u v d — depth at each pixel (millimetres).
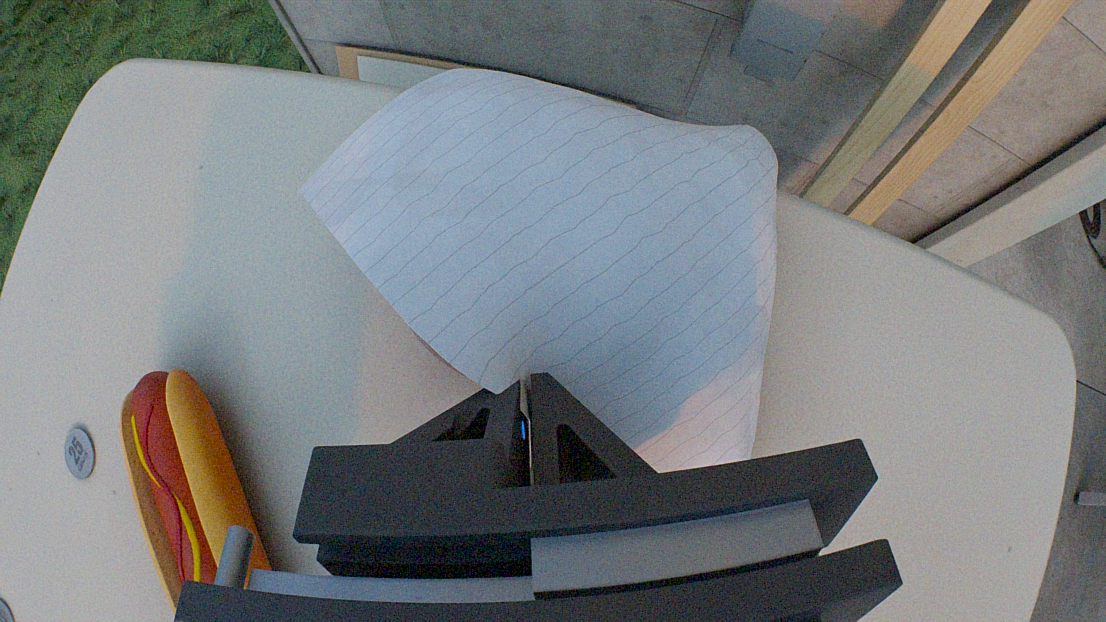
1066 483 838
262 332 193
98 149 216
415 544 70
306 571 174
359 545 71
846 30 419
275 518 178
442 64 689
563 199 136
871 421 183
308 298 196
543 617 58
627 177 141
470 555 75
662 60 574
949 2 282
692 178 149
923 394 184
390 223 136
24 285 200
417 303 124
